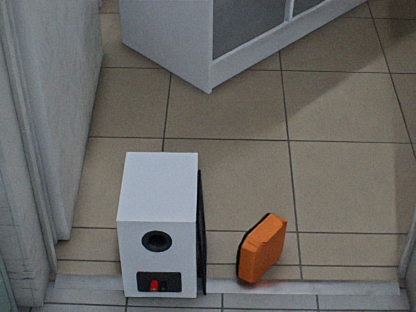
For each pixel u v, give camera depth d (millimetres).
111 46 2214
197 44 1950
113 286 1494
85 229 1622
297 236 1611
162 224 1331
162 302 1467
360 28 2307
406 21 2347
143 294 1466
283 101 1999
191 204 1362
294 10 2149
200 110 1964
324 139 1872
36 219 1396
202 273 1432
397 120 1937
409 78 2092
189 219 1331
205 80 2002
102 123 1919
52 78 1407
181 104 1985
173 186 1401
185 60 2027
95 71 2005
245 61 2100
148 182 1410
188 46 1985
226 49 1996
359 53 2192
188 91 2032
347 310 1454
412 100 2008
